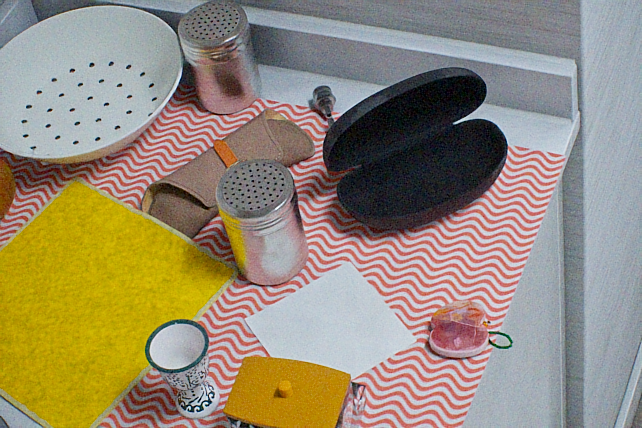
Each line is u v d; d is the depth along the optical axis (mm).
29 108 1434
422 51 1313
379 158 1259
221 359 1178
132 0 1432
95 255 1278
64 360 1200
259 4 1380
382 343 1164
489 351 1142
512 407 1386
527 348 1396
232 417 1054
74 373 1189
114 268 1264
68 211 1321
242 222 1160
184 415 1140
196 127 1375
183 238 1268
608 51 1368
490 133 1276
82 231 1301
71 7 1470
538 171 1267
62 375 1189
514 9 1251
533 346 1423
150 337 1103
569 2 1218
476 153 1285
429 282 1200
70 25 1442
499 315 1165
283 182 1173
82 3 1458
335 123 1212
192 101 1401
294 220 1185
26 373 1197
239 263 1218
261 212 1155
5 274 1277
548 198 1243
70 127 1388
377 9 1321
